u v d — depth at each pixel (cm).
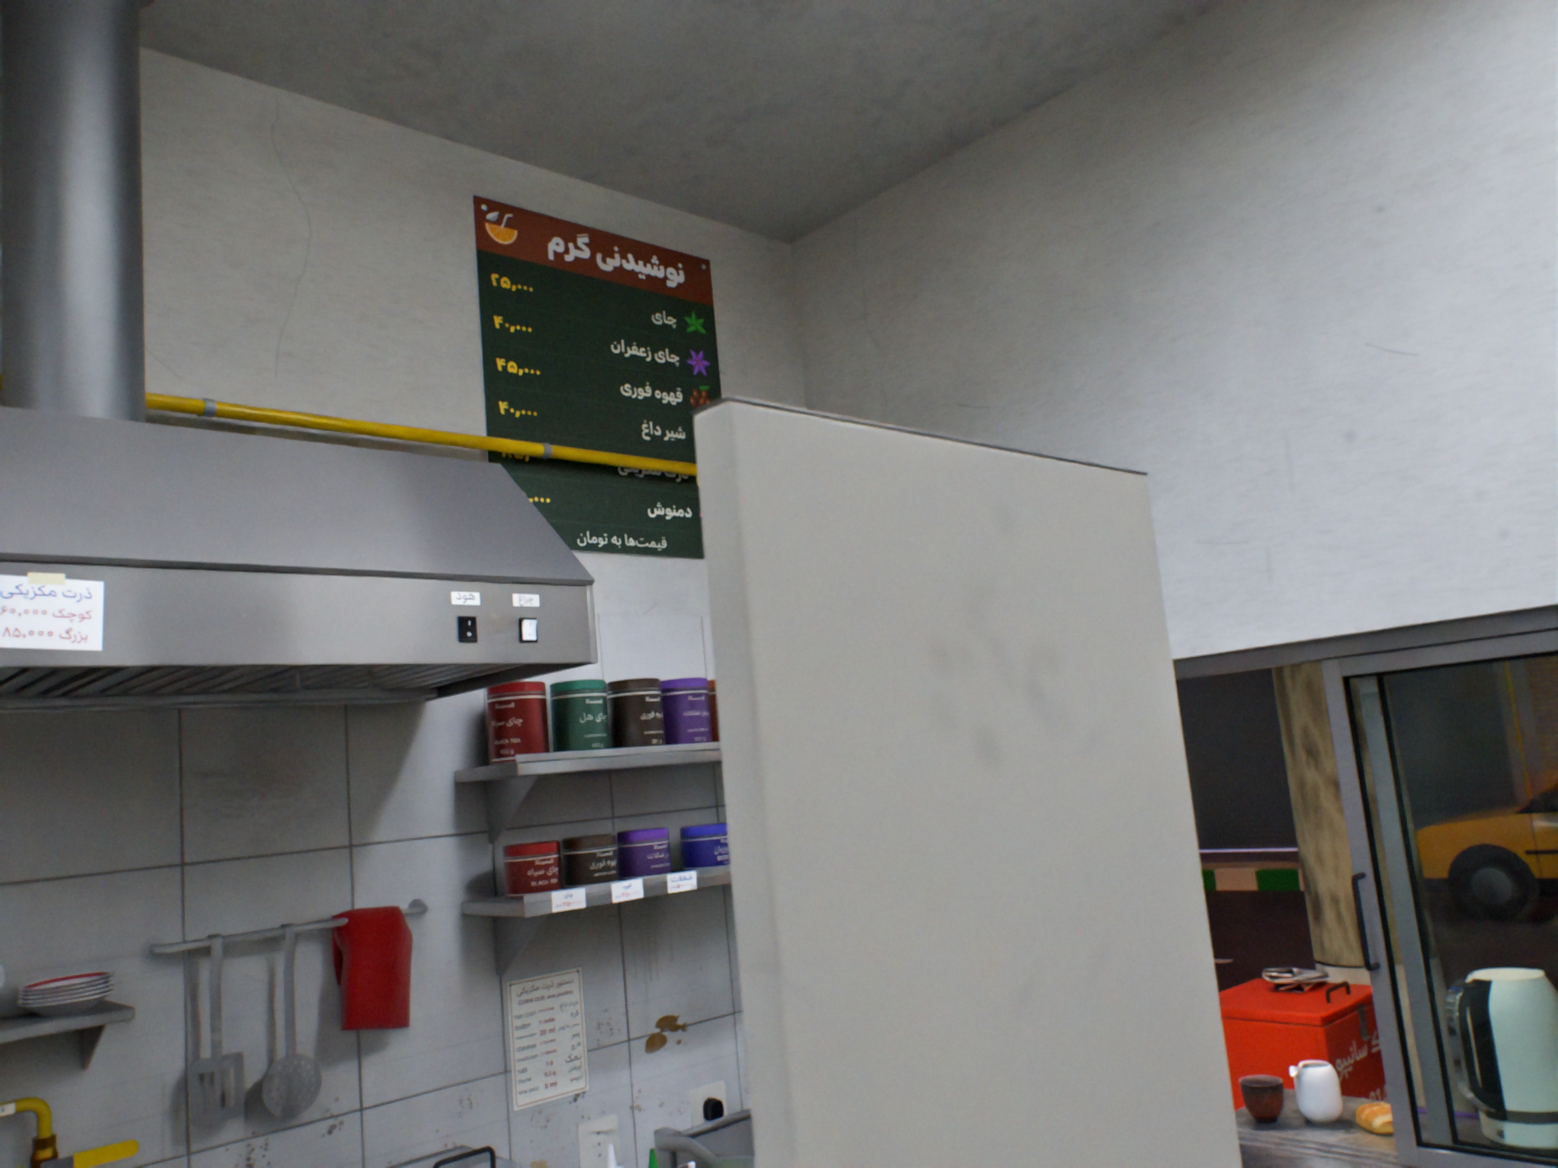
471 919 208.7
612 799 231.8
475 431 225.9
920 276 261.2
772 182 260.8
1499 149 179.1
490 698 208.7
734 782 52.3
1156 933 68.4
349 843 197.0
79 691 164.1
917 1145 53.5
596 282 250.1
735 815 52.1
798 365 286.8
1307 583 197.9
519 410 232.4
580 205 251.3
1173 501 215.9
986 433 246.9
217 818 184.3
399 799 203.8
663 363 258.4
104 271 164.0
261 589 143.2
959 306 253.1
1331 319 196.4
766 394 278.1
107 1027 170.2
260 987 184.4
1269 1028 360.6
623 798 233.3
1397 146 189.7
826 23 207.2
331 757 197.4
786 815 51.6
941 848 57.7
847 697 55.3
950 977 56.7
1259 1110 218.9
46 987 156.8
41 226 161.3
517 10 196.3
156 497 146.0
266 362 201.7
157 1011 174.6
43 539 130.1
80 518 136.1
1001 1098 57.6
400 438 210.7
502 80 215.0
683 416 259.6
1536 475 174.3
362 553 154.3
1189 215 215.4
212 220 199.7
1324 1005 361.2
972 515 63.7
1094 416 228.4
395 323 218.7
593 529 239.2
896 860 55.6
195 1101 172.5
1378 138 191.9
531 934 202.0
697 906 240.7
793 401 283.6
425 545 162.6
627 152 243.1
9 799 167.0
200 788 183.4
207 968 180.0
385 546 158.1
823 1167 49.8
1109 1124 62.7
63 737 172.5
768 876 50.6
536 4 195.3
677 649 248.1
